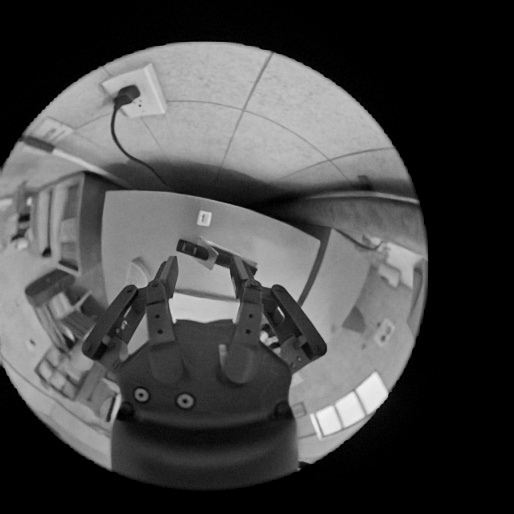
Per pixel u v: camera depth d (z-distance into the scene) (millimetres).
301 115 54
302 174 224
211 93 66
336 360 736
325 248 327
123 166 390
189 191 871
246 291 78
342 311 455
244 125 135
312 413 479
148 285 83
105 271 335
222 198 901
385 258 163
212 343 52
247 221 296
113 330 55
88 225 497
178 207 283
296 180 273
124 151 117
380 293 418
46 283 900
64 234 475
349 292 405
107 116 78
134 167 418
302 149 134
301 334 50
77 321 1027
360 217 120
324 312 431
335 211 194
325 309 424
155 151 285
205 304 358
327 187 207
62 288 1169
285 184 335
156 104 79
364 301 642
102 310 1712
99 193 498
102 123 93
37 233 384
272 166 259
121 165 375
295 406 843
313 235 392
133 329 74
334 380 577
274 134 131
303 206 322
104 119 83
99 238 635
